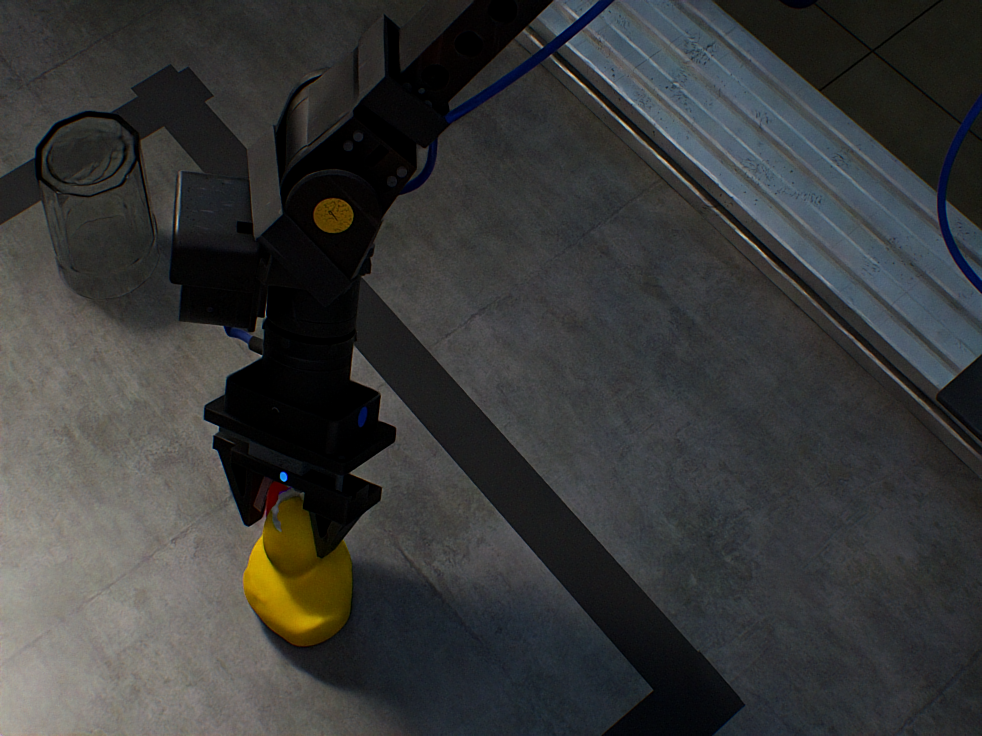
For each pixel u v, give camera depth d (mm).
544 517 1285
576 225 1443
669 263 1420
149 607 1245
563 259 1423
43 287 1410
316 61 1552
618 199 1459
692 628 1233
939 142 2773
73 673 1216
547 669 1216
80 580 1258
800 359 1365
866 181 1411
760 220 1388
